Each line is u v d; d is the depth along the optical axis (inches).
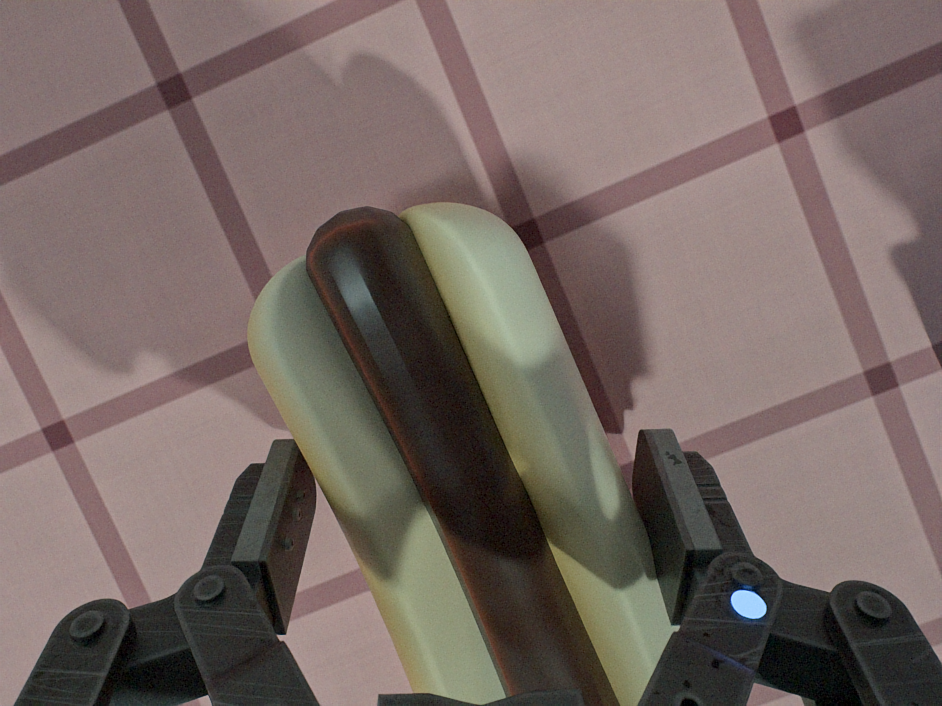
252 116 6.84
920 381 6.83
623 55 6.61
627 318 6.89
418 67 6.72
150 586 7.46
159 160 6.93
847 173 6.64
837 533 7.04
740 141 6.65
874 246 6.71
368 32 6.70
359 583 7.34
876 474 6.96
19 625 7.58
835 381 6.87
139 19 6.79
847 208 6.68
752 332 6.85
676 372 6.93
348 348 5.43
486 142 6.77
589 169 6.75
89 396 7.25
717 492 5.62
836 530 7.04
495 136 6.75
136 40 6.81
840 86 6.56
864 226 6.69
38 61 6.88
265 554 5.02
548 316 5.52
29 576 7.51
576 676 5.64
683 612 5.27
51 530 7.43
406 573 5.68
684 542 4.99
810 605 4.71
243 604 4.62
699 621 4.40
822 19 6.50
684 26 6.56
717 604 4.50
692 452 6.03
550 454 5.47
